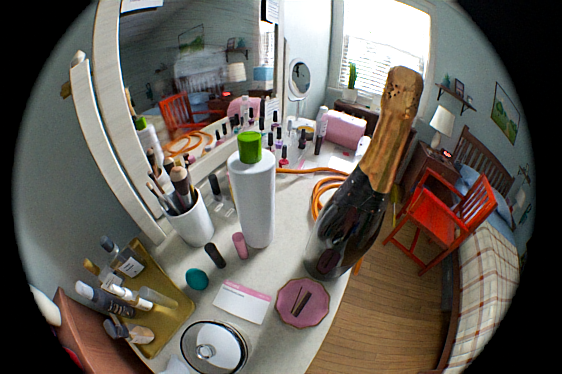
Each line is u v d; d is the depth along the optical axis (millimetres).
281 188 437
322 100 1463
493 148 516
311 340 183
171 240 311
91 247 189
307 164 519
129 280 220
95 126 116
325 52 1062
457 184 896
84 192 167
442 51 481
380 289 833
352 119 602
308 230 343
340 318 734
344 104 1217
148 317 177
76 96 65
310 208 387
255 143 177
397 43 816
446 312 503
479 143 660
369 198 136
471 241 505
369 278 905
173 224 246
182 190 215
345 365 491
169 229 321
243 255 279
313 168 479
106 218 228
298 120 762
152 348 132
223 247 310
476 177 677
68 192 128
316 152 556
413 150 1327
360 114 1440
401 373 298
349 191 152
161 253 285
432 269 838
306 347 174
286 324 192
